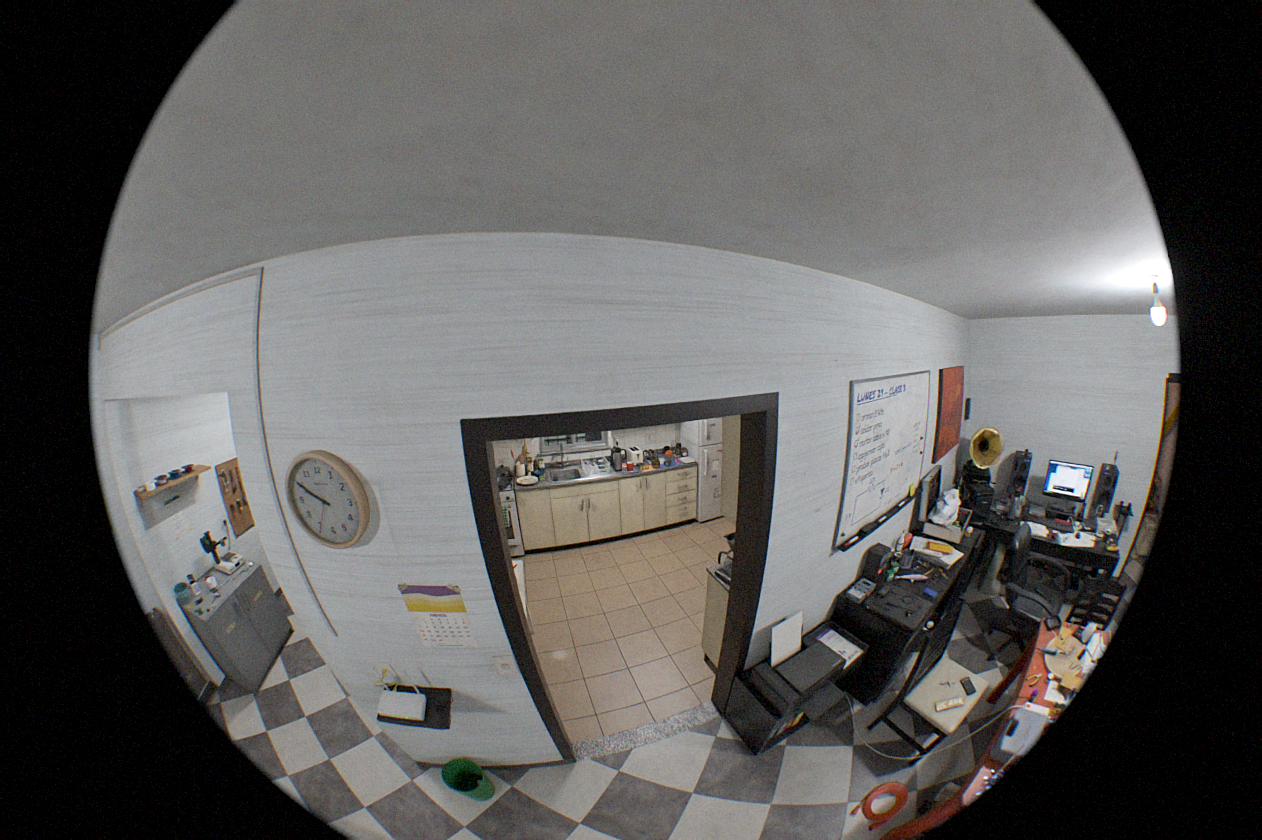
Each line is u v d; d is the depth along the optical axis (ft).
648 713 4.158
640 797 2.074
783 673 3.234
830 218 2.245
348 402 2.091
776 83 0.919
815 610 4.440
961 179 1.132
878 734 2.124
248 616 2.035
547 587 8.666
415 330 2.309
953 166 1.052
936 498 5.988
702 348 3.252
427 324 2.345
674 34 0.720
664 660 5.727
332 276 1.972
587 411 2.849
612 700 4.531
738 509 4.101
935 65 0.468
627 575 9.434
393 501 2.242
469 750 2.237
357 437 2.125
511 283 2.585
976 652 2.527
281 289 1.743
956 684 1.672
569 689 4.786
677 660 5.695
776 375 3.633
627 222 2.560
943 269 3.005
